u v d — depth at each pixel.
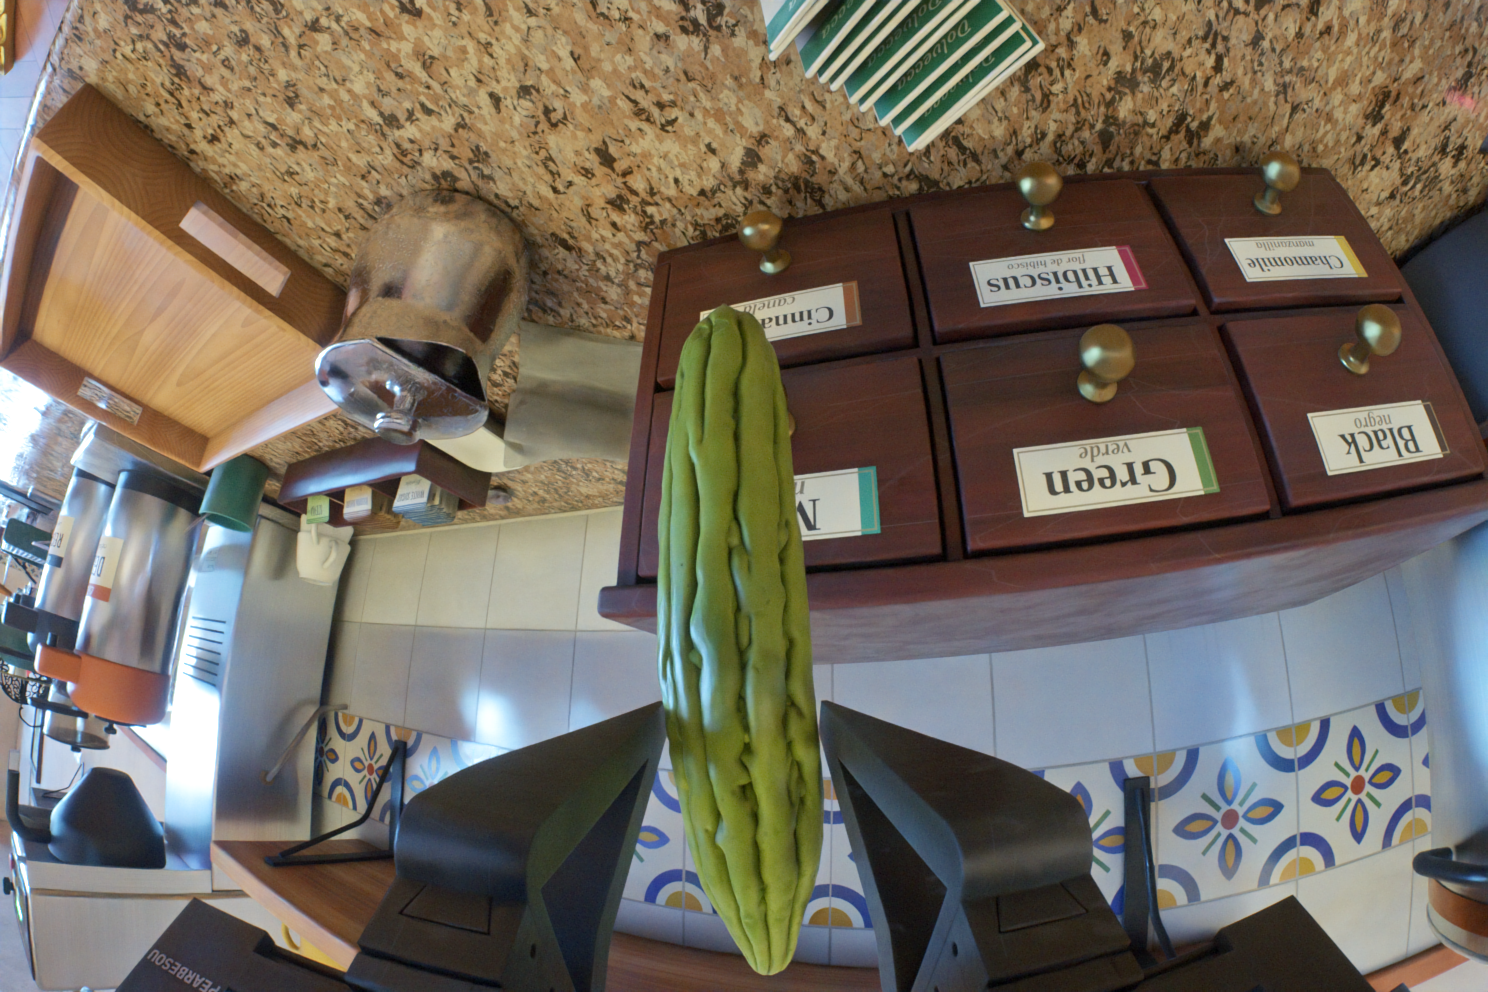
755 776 0.109
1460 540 0.183
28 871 0.223
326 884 0.433
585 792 0.078
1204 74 0.169
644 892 0.500
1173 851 0.358
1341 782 0.310
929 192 0.264
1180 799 0.374
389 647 0.742
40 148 0.113
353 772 0.682
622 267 0.322
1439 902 0.141
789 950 0.108
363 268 0.235
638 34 0.189
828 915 0.440
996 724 0.464
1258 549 0.150
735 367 0.155
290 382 0.404
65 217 0.187
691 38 0.192
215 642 0.610
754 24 0.186
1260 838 0.328
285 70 0.170
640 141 0.241
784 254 0.265
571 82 0.208
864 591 0.196
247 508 0.547
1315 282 0.169
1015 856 0.058
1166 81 0.179
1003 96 0.206
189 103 0.166
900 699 0.502
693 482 0.139
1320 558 0.158
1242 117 0.182
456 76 0.196
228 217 0.231
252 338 0.343
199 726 0.565
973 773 0.078
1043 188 0.202
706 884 0.111
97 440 0.434
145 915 0.342
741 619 0.122
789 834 0.107
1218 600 0.222
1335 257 0.168
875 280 0.245
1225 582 0.184
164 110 0.163
